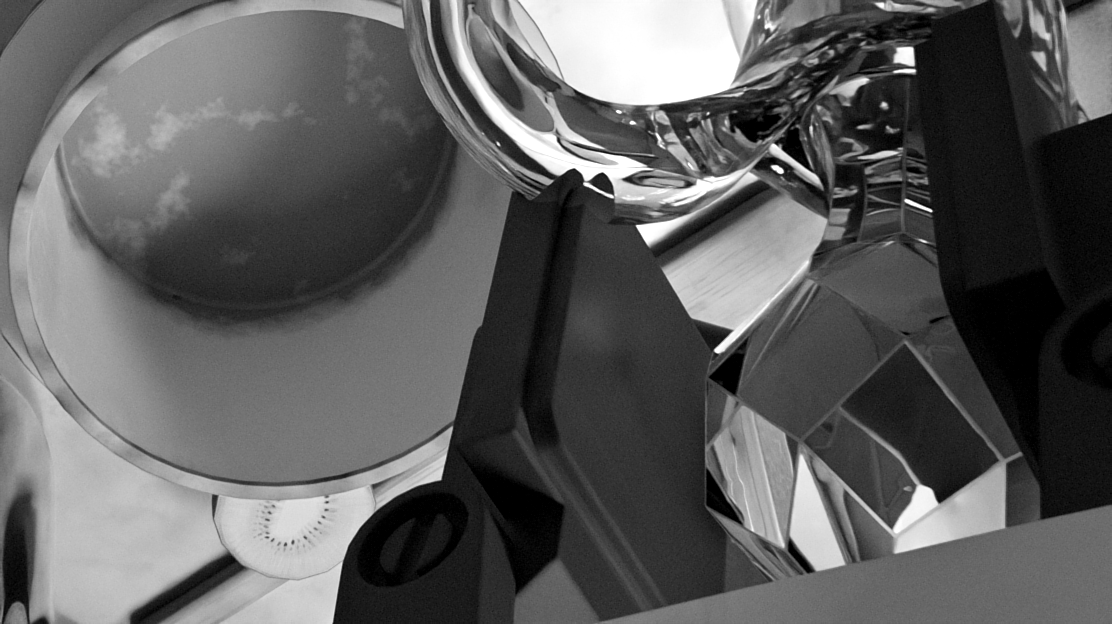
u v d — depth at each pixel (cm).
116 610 67.0
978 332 12.0
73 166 59.9
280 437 55.5
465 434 13.6
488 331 14.6
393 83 59.9
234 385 57.9
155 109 59.4
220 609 66.1
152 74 59.0
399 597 12.8
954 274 12.2
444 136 60.8
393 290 60.4
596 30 60.3
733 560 176.9
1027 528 8.2
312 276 62.2
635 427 14.8
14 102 52.5
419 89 60.0
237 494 53.2
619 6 60.1
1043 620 7.8
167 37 47.8
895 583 8.4
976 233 12.2
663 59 60.9
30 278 50.9
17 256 49.7
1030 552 8.1
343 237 61.8
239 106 59.7
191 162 60.2
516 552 13.4
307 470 54.0
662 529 14.5
